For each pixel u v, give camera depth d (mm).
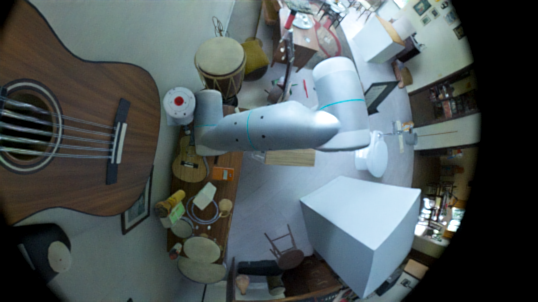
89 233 188
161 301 443
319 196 1242
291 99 1644
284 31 1207
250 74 1474
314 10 2052
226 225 743
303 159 875
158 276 528
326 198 1133
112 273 199
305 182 1441
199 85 1213
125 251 319
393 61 1767
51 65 64
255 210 1385
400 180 1340
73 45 150
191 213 758
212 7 1025
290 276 977
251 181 1456
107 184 170
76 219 161
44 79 59
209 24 1084
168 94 370
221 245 709
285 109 246
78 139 114
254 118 287
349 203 847
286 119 236
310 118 227
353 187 1031
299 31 1215
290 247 1256
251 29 1877
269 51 1788
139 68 232
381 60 1689
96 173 151
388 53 1406
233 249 1271
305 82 1630
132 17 298
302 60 1414
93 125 147
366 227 491
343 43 1879
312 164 867
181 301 663
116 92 187
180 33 645
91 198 132
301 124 225
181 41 685
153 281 449
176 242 705
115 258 250
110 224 287
